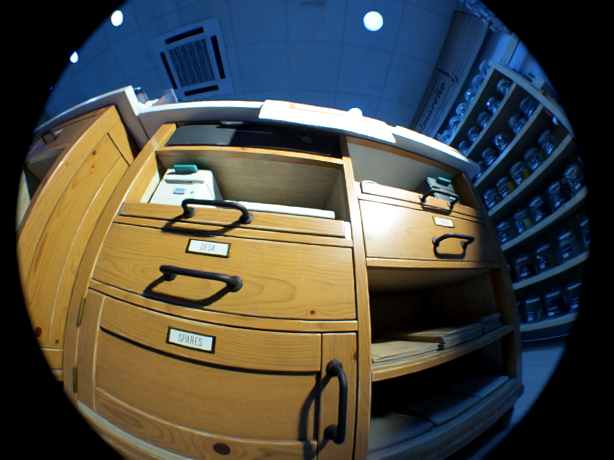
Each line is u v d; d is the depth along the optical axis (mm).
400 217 318
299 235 268
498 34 460
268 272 237
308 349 197
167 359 166
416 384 314
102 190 319
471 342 228
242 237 256
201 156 345
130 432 90
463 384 259
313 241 267
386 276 329
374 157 481
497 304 300
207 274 186
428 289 534
